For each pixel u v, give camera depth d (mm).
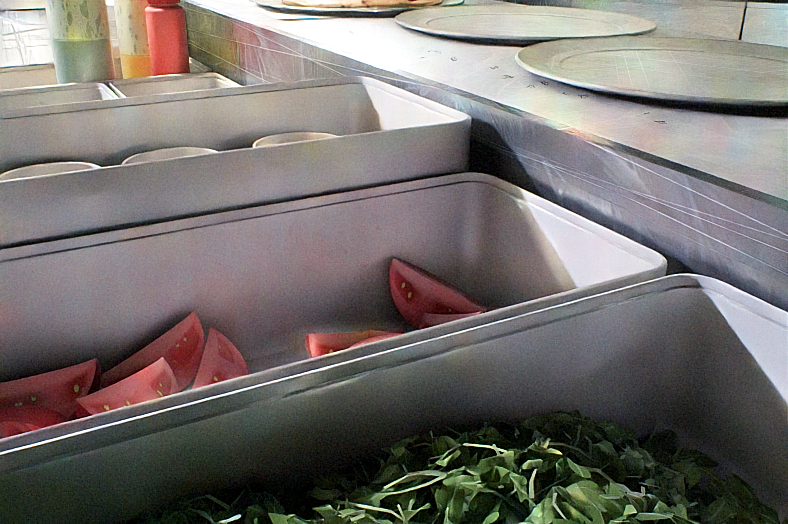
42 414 368
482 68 649
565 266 460
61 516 260
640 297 364
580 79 587
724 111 513
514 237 500
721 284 365
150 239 429
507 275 515
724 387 372
